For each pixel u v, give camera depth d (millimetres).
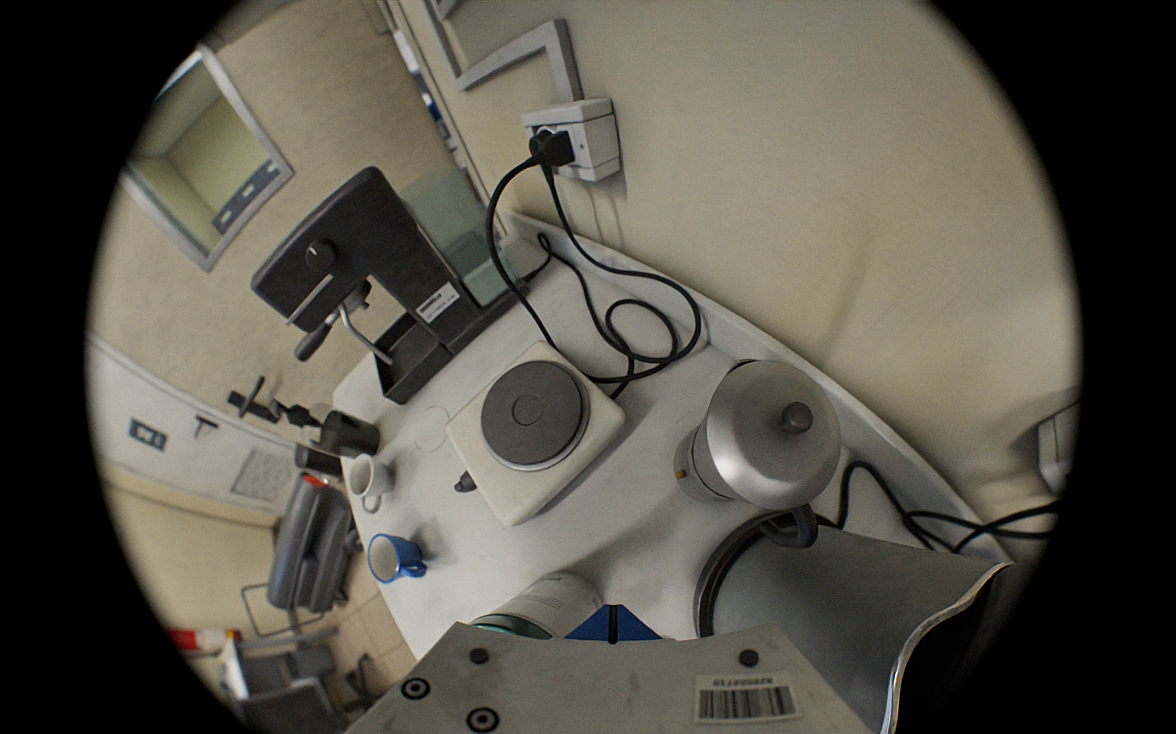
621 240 342
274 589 489
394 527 261
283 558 601
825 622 53
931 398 107
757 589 113
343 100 235
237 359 299
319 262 164
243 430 779
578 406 241
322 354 492
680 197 218
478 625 96
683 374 298
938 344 89
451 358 391
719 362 295
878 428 155
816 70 60
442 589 213
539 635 97
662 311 344
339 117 252
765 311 234
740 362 138
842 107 65
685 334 325
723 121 131
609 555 214
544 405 248
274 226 272
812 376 201
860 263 122
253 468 891
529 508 214
